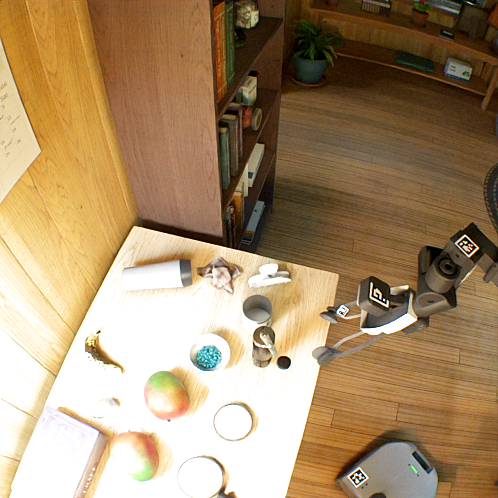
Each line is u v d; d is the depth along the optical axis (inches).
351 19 108.66
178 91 32.55
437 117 111.31
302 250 81.22
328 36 109.00
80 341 38.48
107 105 36.30
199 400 35.48
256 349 33.83
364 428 60.69
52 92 27.62
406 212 87.66
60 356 38.37
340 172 94.61
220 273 42.09
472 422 59.83
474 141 105.47
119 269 43.58
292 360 37.85
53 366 37.22
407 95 117.67
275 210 87.20
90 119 34.26
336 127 105.03
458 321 71.75
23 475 27.20
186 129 35.99
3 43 20.28
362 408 62.77
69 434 29.97
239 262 44.25
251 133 55.13
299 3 121.56
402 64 118.76
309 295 41.96
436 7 105.27
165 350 38.28
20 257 29.36
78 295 40.11
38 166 28.91
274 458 32.39
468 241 20.39
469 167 98.16
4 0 18.40
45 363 35.64
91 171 37.14
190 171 40.52
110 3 26.13
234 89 38.41
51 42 25.07
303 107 110.24
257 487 30.82
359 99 114.16
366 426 60.87
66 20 25.58
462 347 68.53
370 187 91.91
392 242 82.64
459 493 52.41
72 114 31.29
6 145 24.13
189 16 26.18
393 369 66.61
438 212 87.98
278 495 30.37
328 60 108.84
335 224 85.18
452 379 64.92
